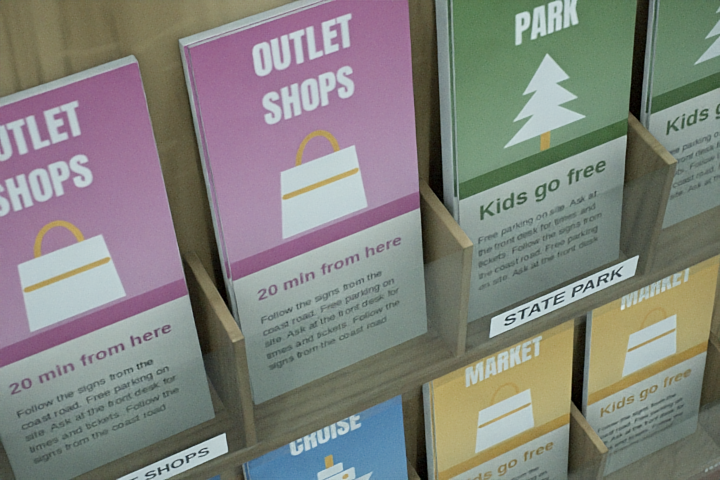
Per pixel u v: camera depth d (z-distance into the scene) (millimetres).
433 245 652
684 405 930
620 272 693
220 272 639
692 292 856
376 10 559
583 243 704
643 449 938
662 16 644
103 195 549
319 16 547
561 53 617
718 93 696
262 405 663
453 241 626
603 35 623
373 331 673
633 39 634
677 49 662
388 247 643
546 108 633
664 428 935
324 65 562
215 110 549
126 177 549
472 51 590
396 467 813
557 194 672
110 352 600
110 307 585
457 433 814
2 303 556
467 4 574
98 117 526
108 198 551
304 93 566
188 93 546
